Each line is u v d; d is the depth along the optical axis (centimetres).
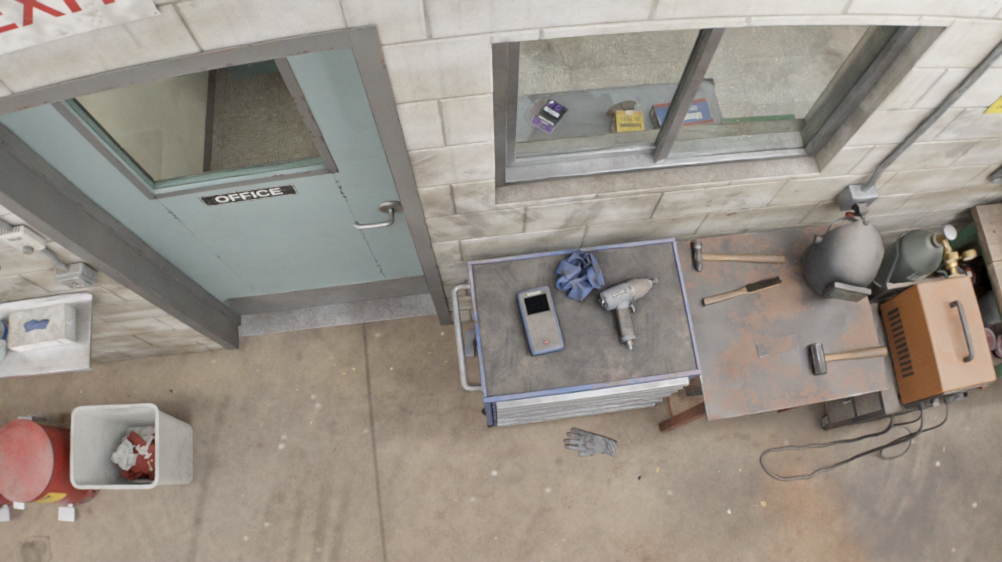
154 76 118.4
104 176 178.7
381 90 135.4
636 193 201.4
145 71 116.5
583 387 215.2
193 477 295.5
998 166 209.5
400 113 145.3
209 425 302.6
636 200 206.3
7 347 214.9
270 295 294.9
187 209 206.4
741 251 236.9
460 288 231.3
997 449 297.1
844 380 223.3
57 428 274.9
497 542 288.6
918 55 143.7
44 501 259.5
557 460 299.0
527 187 200.0
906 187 220.3
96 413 270.0
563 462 298.7
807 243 237.9
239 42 114.9
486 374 217.0
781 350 226.2
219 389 307.5
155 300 235.0
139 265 220.5
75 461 257.3
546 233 223.5
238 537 288.0
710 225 234.6
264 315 317.4
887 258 247.9
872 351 223.6
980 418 302.0
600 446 299.7
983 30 131.4
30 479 249.1
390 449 300.2
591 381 216.3
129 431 300.5
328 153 186.8
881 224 256.2
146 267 225.8
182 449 286.2
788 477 294.8
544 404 218.0
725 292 232.6
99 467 274.4
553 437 301.9
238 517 290.6
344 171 198.6
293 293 296.2
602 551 287.3
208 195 199.9
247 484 295.0
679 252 236.8
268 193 204.7
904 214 247.8
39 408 303.4
